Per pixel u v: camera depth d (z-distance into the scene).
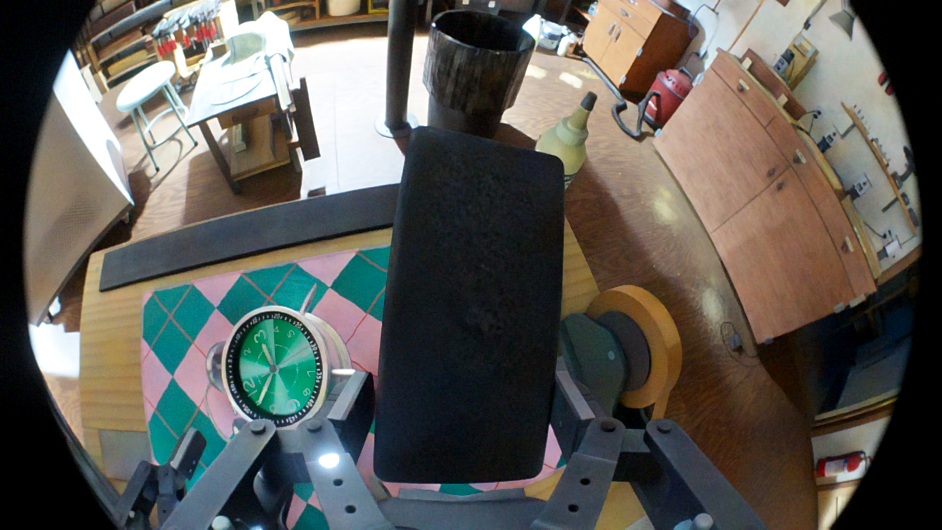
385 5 1.884
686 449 0.068
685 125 1.568
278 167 1.286
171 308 0.248
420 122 1.577
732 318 1.420
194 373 0.228
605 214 1.536
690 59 1.841
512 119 1.734
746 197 1.286
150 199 1.051
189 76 1.399
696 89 1.413
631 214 1.582
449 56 1.093
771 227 1.164
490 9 2.160
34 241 0.396
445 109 1.349
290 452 0.074
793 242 1.045
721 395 1.184
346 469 0.062
